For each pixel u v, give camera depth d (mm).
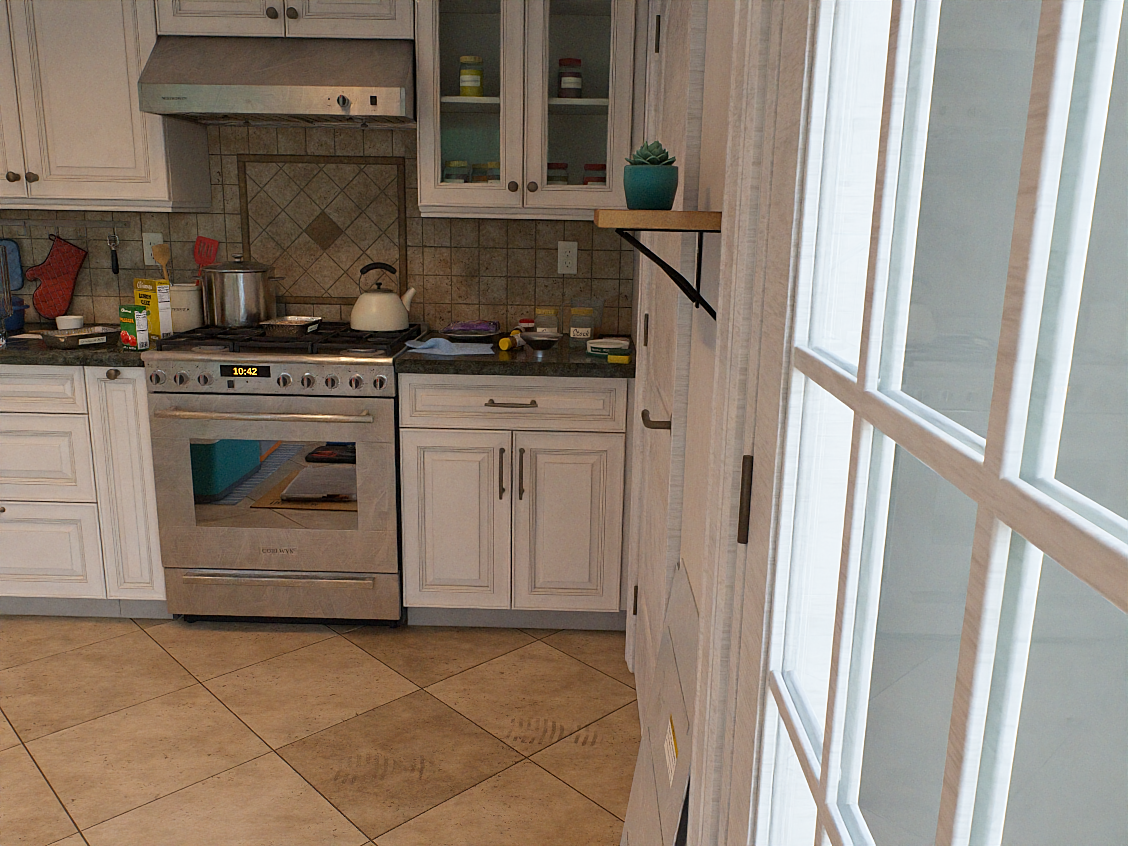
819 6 775
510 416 2770
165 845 1960
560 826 2045
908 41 583
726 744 1098
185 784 2167
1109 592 339
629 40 2785
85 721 2422
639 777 1644
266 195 3240
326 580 2838
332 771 2227
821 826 716
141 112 2862
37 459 2827
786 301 845
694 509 1437
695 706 1191
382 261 3284
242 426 2754
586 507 2828
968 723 457
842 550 677
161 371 2725
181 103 2694
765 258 943
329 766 2247
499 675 2700
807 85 800
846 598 669
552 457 2803
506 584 2893
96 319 3352
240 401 2736
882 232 610
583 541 2854
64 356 2724
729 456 1041
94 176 2911
